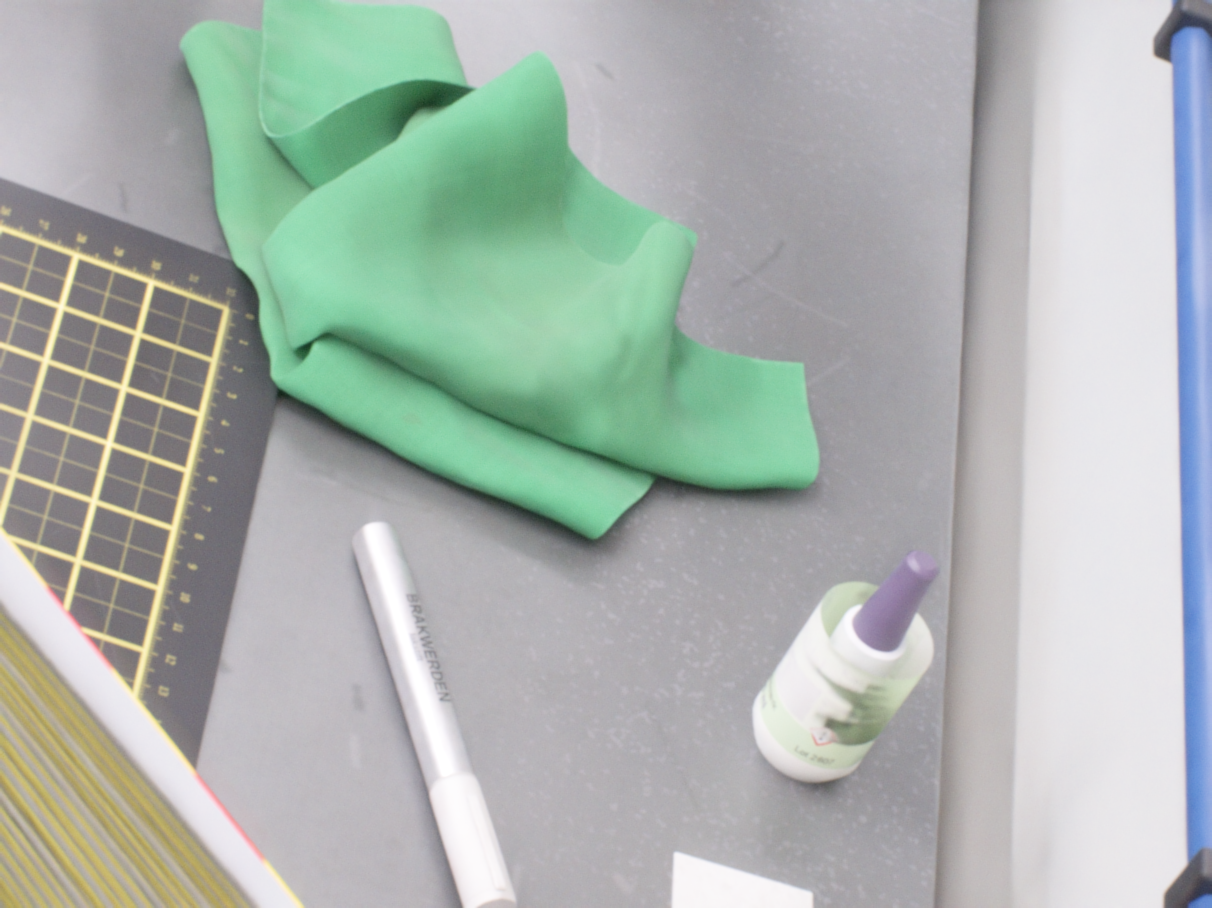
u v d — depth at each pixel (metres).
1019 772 1.219
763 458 1.200
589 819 1.075
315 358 1.135
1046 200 1.433
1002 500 1.346
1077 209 1.389
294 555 1.100
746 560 1.179
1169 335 1.234
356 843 1.033
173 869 0.611
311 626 1.083
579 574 1.144
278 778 1.038
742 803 1.104
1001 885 1.195
